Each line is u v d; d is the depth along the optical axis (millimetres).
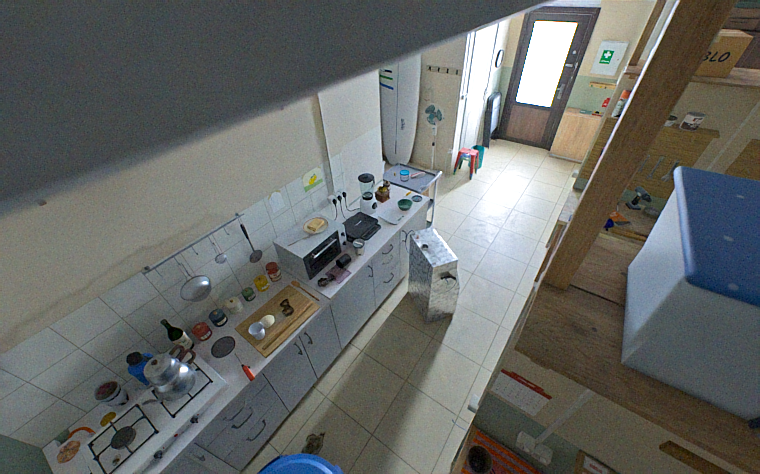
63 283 1359
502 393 1214
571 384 949
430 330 2911
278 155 2066
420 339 2843
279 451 2213
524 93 5315
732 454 514
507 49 5075
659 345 555
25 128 93
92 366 1584
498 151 5624
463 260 3584
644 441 906
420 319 3004
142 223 1533
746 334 454
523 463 1409
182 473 1603
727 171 2380
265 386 1930
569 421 1064
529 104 5355
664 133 2468
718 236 490
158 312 1772
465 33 311
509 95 5450
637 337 600
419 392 2491
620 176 563
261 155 1957
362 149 2820
